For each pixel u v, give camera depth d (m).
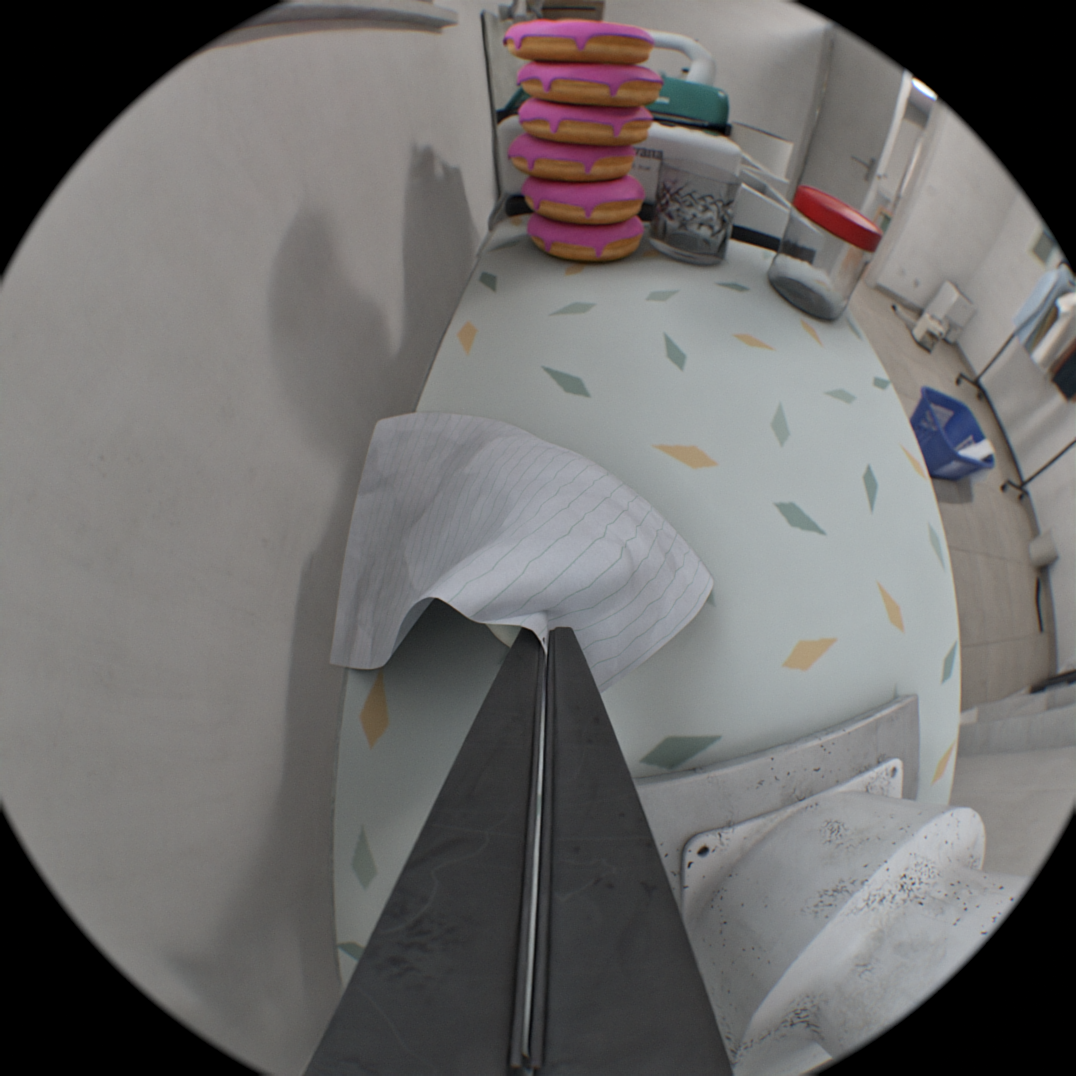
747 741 0.150
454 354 0.239
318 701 0.298
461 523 0.148
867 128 0.476
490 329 0.248
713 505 0.193
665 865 0.118
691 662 0.165
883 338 1.540
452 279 0.501
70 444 0.070
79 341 0.059
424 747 0.156
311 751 0.278
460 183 0.423
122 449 0.103
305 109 0.109
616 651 0.105
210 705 0.169
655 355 0.233
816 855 0.078
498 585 0.084
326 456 0.295
